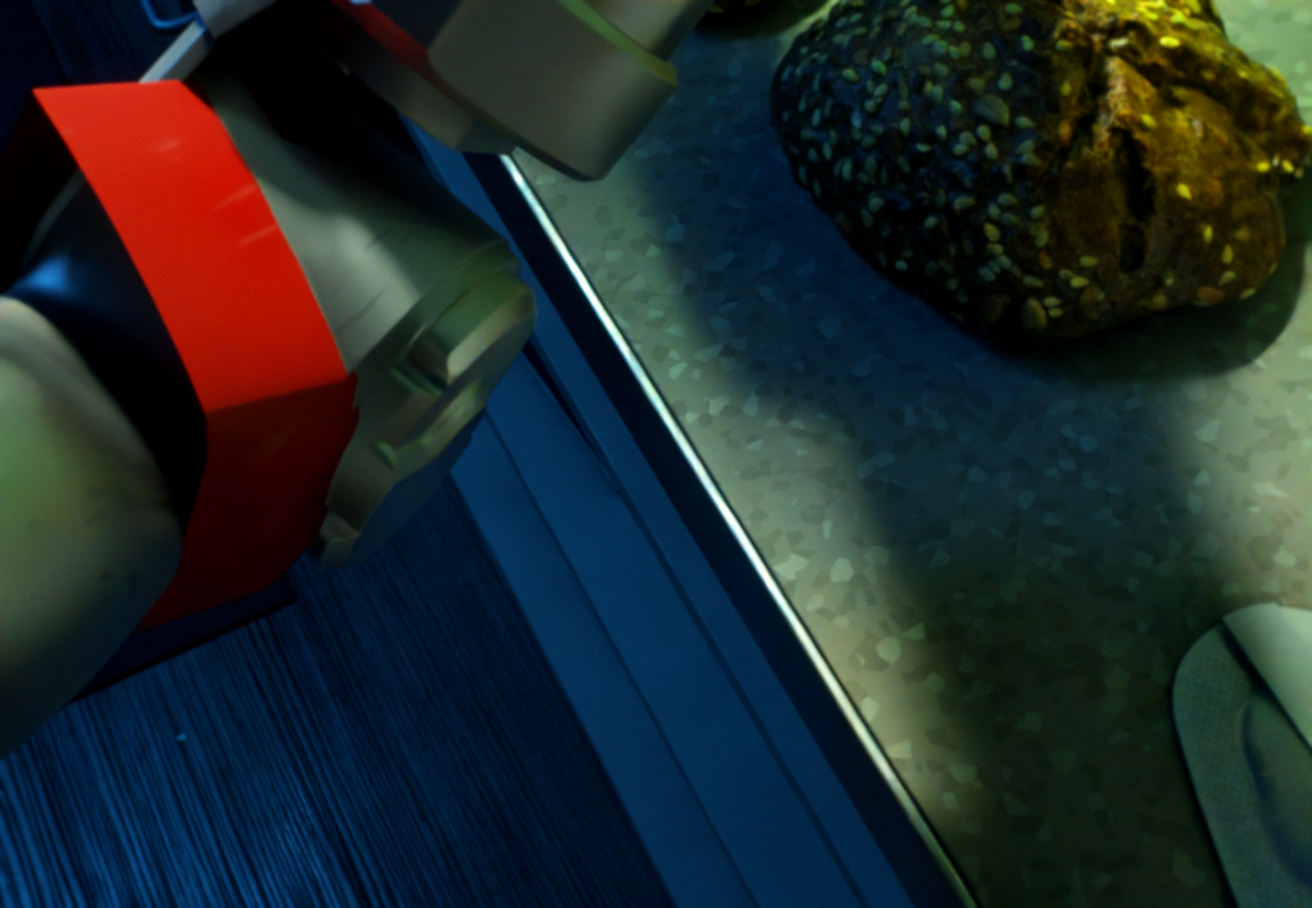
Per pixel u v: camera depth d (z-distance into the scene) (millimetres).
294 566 1498
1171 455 404
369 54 305
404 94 305
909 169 418
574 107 306
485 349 306
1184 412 410
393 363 297
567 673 1285
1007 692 377
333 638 1458
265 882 1351
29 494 240
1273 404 409
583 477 1077
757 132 469
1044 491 403
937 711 376
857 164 426
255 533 294
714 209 456
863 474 410
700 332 436
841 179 431
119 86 291
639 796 1229
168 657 1463
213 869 1361
